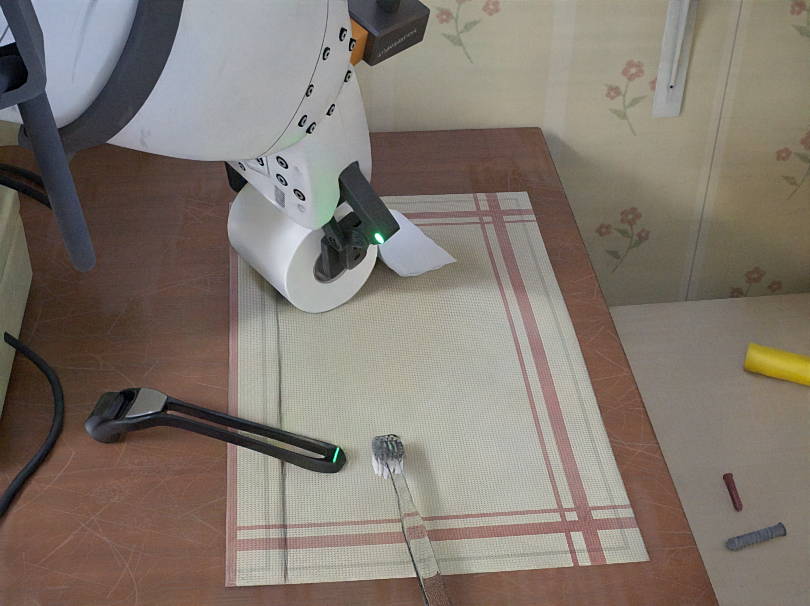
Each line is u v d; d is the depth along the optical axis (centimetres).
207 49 40.3
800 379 92.6
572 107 97.5
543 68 95.2
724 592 77.9
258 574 61.4
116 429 67.1
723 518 82.8
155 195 88.7
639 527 64.5
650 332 98.4
